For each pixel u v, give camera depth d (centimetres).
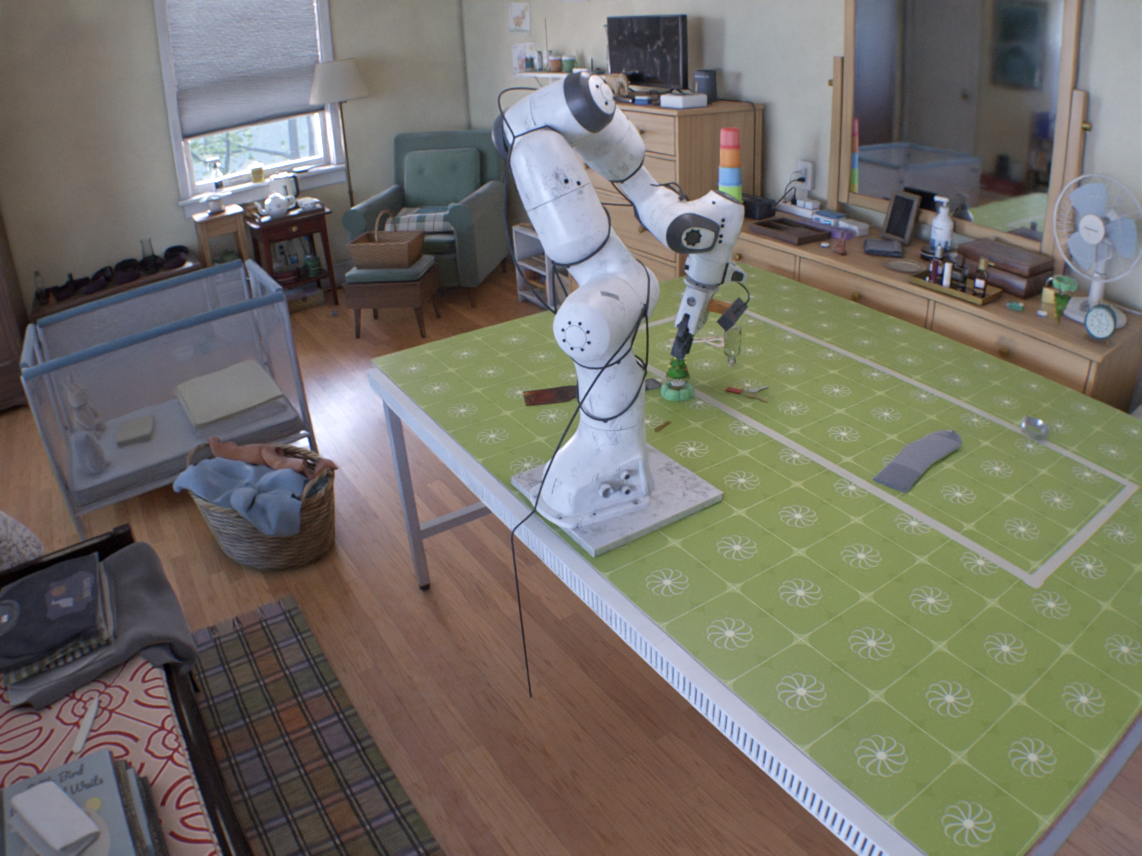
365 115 479.9
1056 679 95.0
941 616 109.1
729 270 158.5
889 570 119.5
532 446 159.1
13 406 373.8
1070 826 124.9
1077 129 195.0
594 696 196.9
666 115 288.7
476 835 160.5
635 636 113.5
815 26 271.5
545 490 136.4
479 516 237.1
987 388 173.7
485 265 454.9
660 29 309.6
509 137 122.4
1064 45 188.3
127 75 382.4
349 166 483.5
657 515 133.3
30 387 228.9
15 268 384.8
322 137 476.5
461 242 433.6
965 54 218.4
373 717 191.7
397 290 403.7
